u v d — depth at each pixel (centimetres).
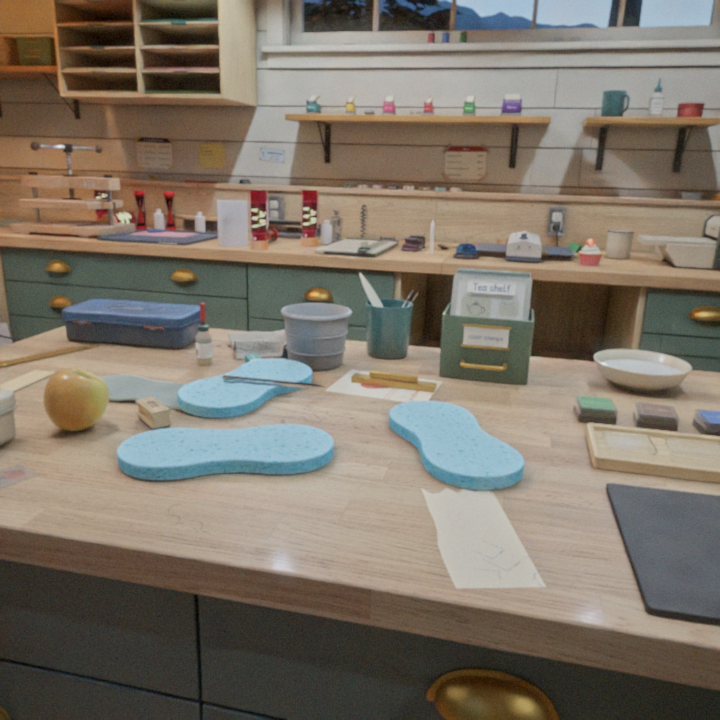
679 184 248.0
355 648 55.8
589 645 46.3
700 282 190.5
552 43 242.5
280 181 282.8
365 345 115.7
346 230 271.5
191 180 292.0
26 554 56.3
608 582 50.7
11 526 56.1
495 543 55.5
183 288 231.9
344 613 50.4
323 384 94.5
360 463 69.7
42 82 296.4
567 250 226.3
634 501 62.1
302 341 98.9
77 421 73.6
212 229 274.4
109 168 299.6
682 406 89.8
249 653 58.6
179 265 229.9
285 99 273.4
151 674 61.9
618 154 250.1
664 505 61.5
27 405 83.3
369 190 264.3
